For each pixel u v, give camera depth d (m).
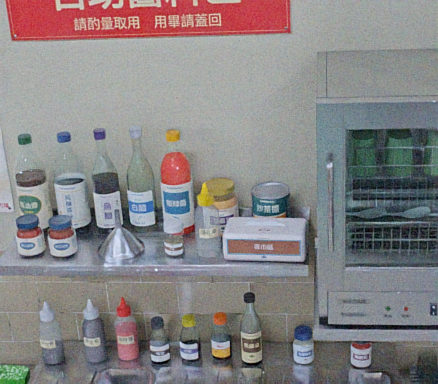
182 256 2.255
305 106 2.288
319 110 1.857
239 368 2.465
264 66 2.254
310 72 2.249
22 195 2.343
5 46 2.302
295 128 2.317
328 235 1.932
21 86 2.344
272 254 2.188
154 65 2.283
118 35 2.252
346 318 2.070
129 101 2.332
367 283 2.020
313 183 2.378
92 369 2.500
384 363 2.462
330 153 1.895
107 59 2.289
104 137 2.287
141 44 2.263
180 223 2.231
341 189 1.928
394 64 2.059
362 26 2.186
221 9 2.197
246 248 2.192
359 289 2.029
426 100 1.828
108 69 2.300
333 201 1.942
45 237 2.393
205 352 2.557
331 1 2.168
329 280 2.027
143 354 2.566
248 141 2.345
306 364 2.478
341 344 2.555
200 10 2.204
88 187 2.451
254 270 2.198
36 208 2.355
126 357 2.535
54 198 2.477
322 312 2.107
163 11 2.214
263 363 2.494
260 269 2.195
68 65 2.306
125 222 2.447
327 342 2.568
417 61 2.070
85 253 2.299
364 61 2.093
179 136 2.272
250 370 2.454
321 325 2.101
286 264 2.188
